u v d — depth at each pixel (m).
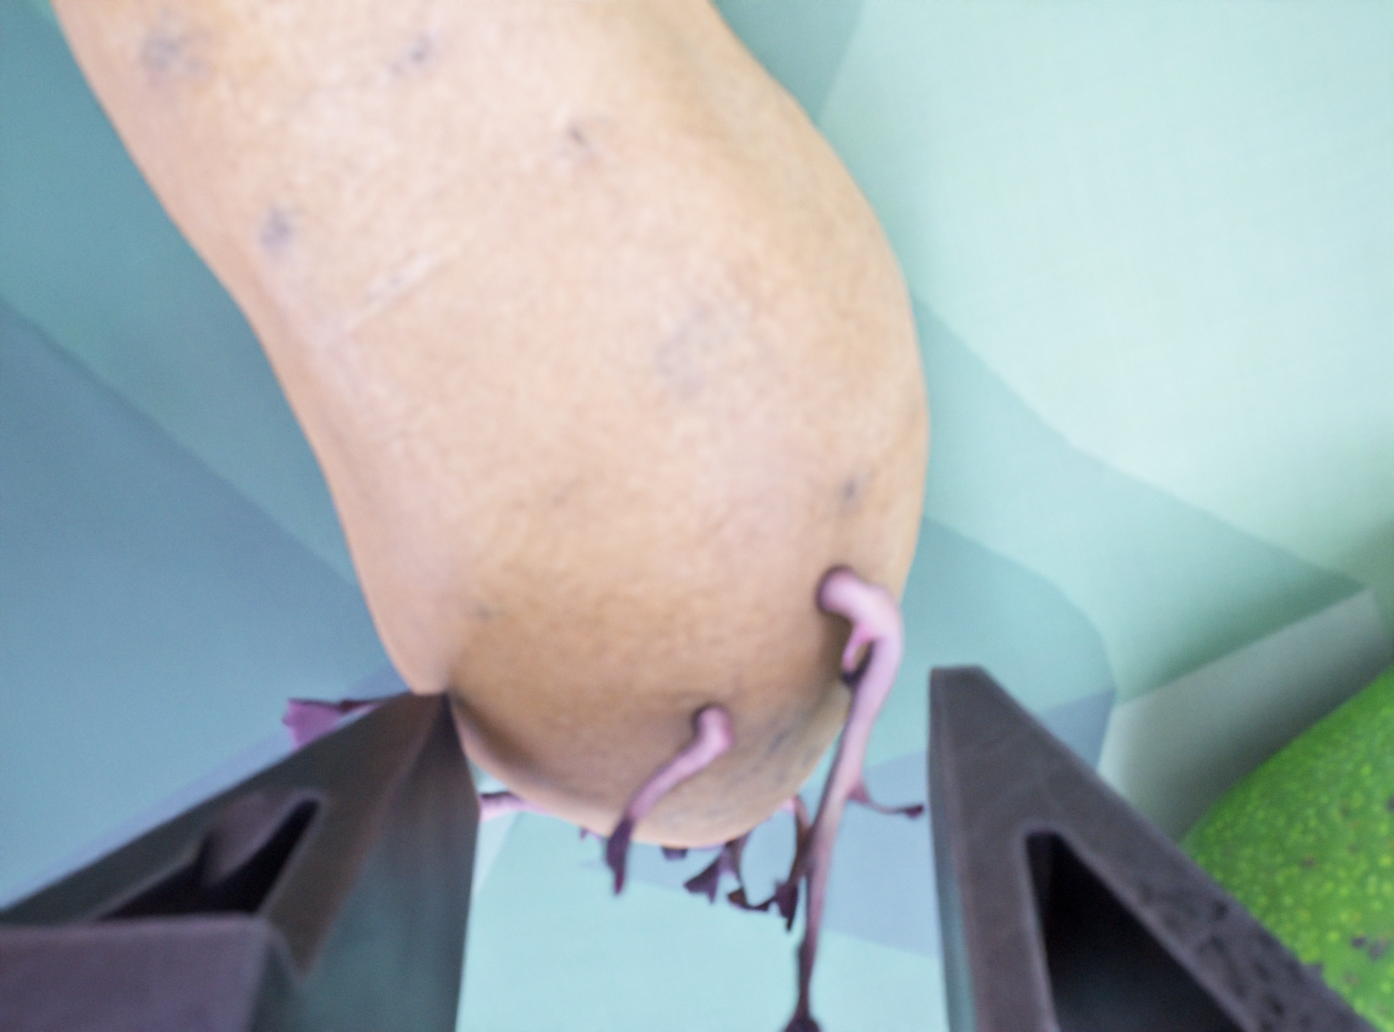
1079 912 0.121
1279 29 0.153
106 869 0.109
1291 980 0.109
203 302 0.163
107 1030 0.085
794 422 0.117
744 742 0.133
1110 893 0.116
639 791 0.124
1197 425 0.172
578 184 0.110
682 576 0.119
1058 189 0.159
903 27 0.152
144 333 0.164
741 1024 0.211
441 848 0.129
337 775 0.120
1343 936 0.153
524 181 0.110
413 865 0.120
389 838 0.114
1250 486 0.176
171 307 0.163
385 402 0.117
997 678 0.187
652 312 0.113
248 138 0.110
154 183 0.123
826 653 0.130
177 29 0.108
